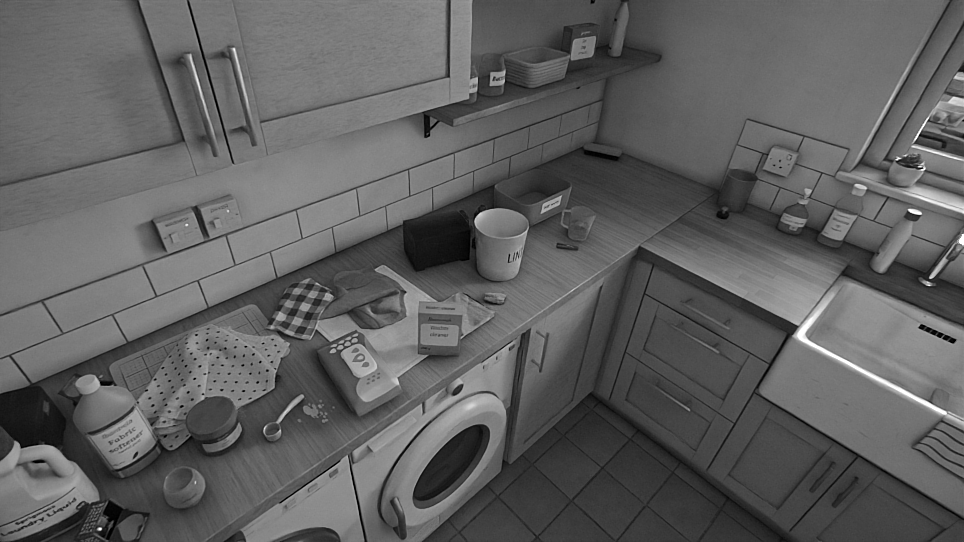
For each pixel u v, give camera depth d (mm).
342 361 1167
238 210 1304
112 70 741
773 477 1686
